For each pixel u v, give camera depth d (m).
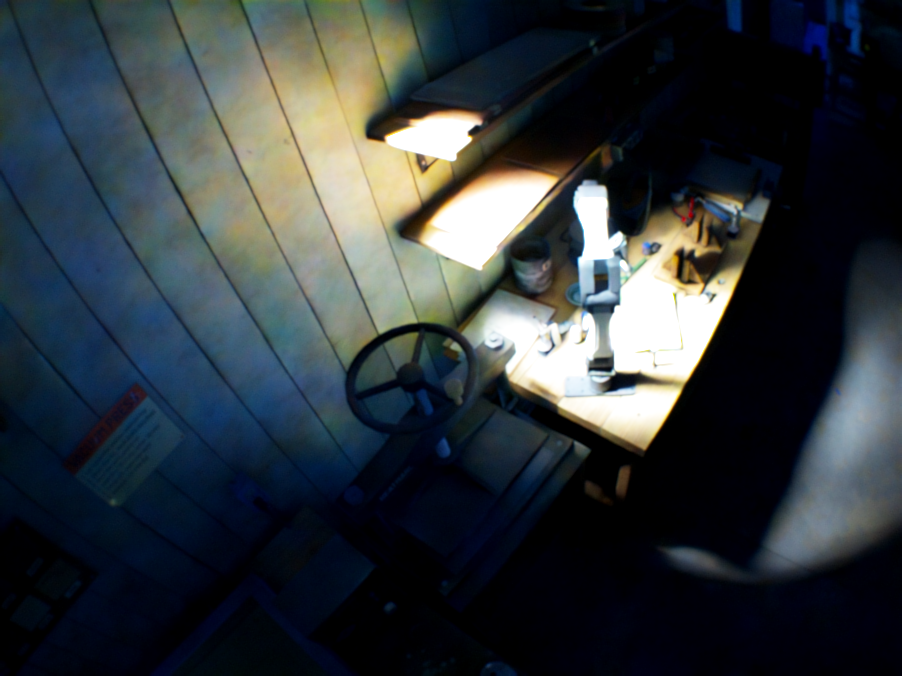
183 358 1.051
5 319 0.693
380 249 1.384
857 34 2.707
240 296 1.112
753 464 2.043
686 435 2.236
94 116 0.702
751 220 1.766
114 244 0.837
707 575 1.791
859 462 1.843
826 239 2.772
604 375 1.401
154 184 0.856
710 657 1.552
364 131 1.187
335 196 1.205
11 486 0.769
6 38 0.488
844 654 1.295
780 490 1.918
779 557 1.725
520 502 1.397
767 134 2.230
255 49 0.889
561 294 1.728
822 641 1.390
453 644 1.140
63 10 0.551
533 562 1.737
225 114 0.909
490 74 1.164
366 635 1.110
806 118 2.357
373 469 1.177
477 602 1.681
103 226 0.805
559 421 2.102
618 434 1.360
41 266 0.727
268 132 1.001
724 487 2.020
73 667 0.969
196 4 0.746
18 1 0.466
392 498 1.366
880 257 2.556
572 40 1.250
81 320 0.830
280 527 1.487
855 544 1.606
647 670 1.601
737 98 2.516
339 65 1.053
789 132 2.217
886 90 3.227
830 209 2.938
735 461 2.081
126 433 0.983
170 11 0.715
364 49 1.080
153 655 1.221
